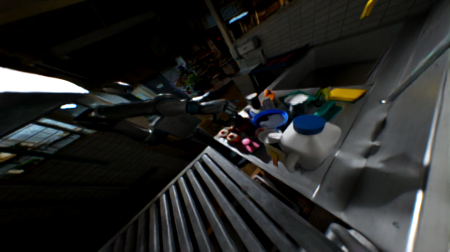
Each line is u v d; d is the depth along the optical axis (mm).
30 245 738
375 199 151
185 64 3598
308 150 171
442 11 348
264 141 311
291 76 871
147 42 3700
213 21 3498
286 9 858
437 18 356
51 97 109
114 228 1072
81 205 792
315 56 974
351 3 680
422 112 161
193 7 2607
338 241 166
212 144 1177
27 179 625
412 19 577
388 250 98
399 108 243
